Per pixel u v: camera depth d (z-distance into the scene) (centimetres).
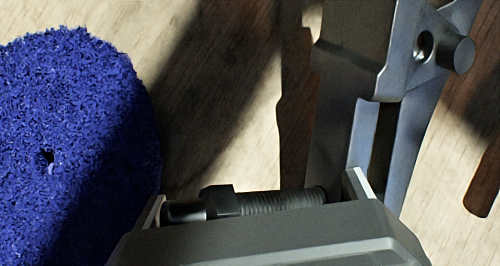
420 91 24.8
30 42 30.4
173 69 31.9
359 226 16.0
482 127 29.8
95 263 27.9
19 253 28.5
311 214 17.0
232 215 21.9
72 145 29.2
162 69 32.0
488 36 30.6
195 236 16.8
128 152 28.9
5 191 29.2
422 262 15.8
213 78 31.6
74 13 33.1
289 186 30.2
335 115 24.1
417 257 15.7
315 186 25.7
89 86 29.6
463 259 28.7
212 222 17.4
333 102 24.3
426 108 25.3
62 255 28.2
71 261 28.1
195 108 31.4
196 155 30.9
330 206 17.2
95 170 28.9
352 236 15.6
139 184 28.6
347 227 16.0
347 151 23.3
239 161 30.7
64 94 29.6
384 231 15.6
